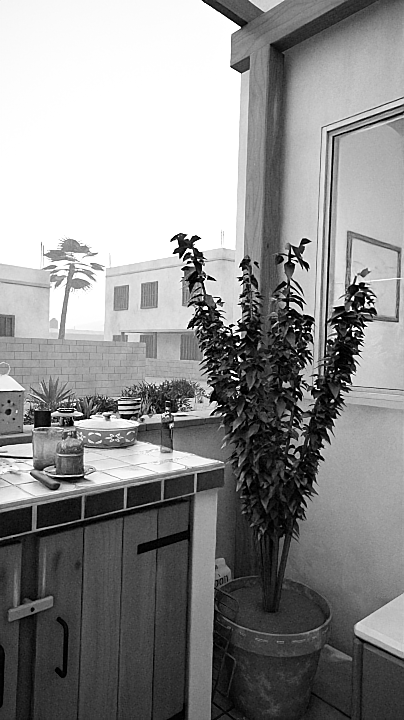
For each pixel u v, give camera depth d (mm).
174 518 1342
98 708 1203
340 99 2033
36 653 1093
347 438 1993
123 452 1529
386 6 1898
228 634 1591
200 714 1440
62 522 1097
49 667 1114
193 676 1417
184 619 1379
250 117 2192
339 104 2036
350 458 1983
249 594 1825
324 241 2104
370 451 1921
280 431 1579
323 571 2071
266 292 2166
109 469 1321
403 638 1454
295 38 2089
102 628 1202
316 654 1609
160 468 1339
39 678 1099
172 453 1534
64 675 1095
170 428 1538
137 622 1271
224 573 2039
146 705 1300
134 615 1264
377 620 1544
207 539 1436
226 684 1789
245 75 2412
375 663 1472
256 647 1535
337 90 2044
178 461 1428
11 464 1317
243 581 1895
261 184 2142
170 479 1300
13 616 1039
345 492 1998
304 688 1606
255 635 1536
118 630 1233
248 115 2200
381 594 1888
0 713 1045
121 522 1228
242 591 1845
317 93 2113
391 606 1632
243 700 1625
